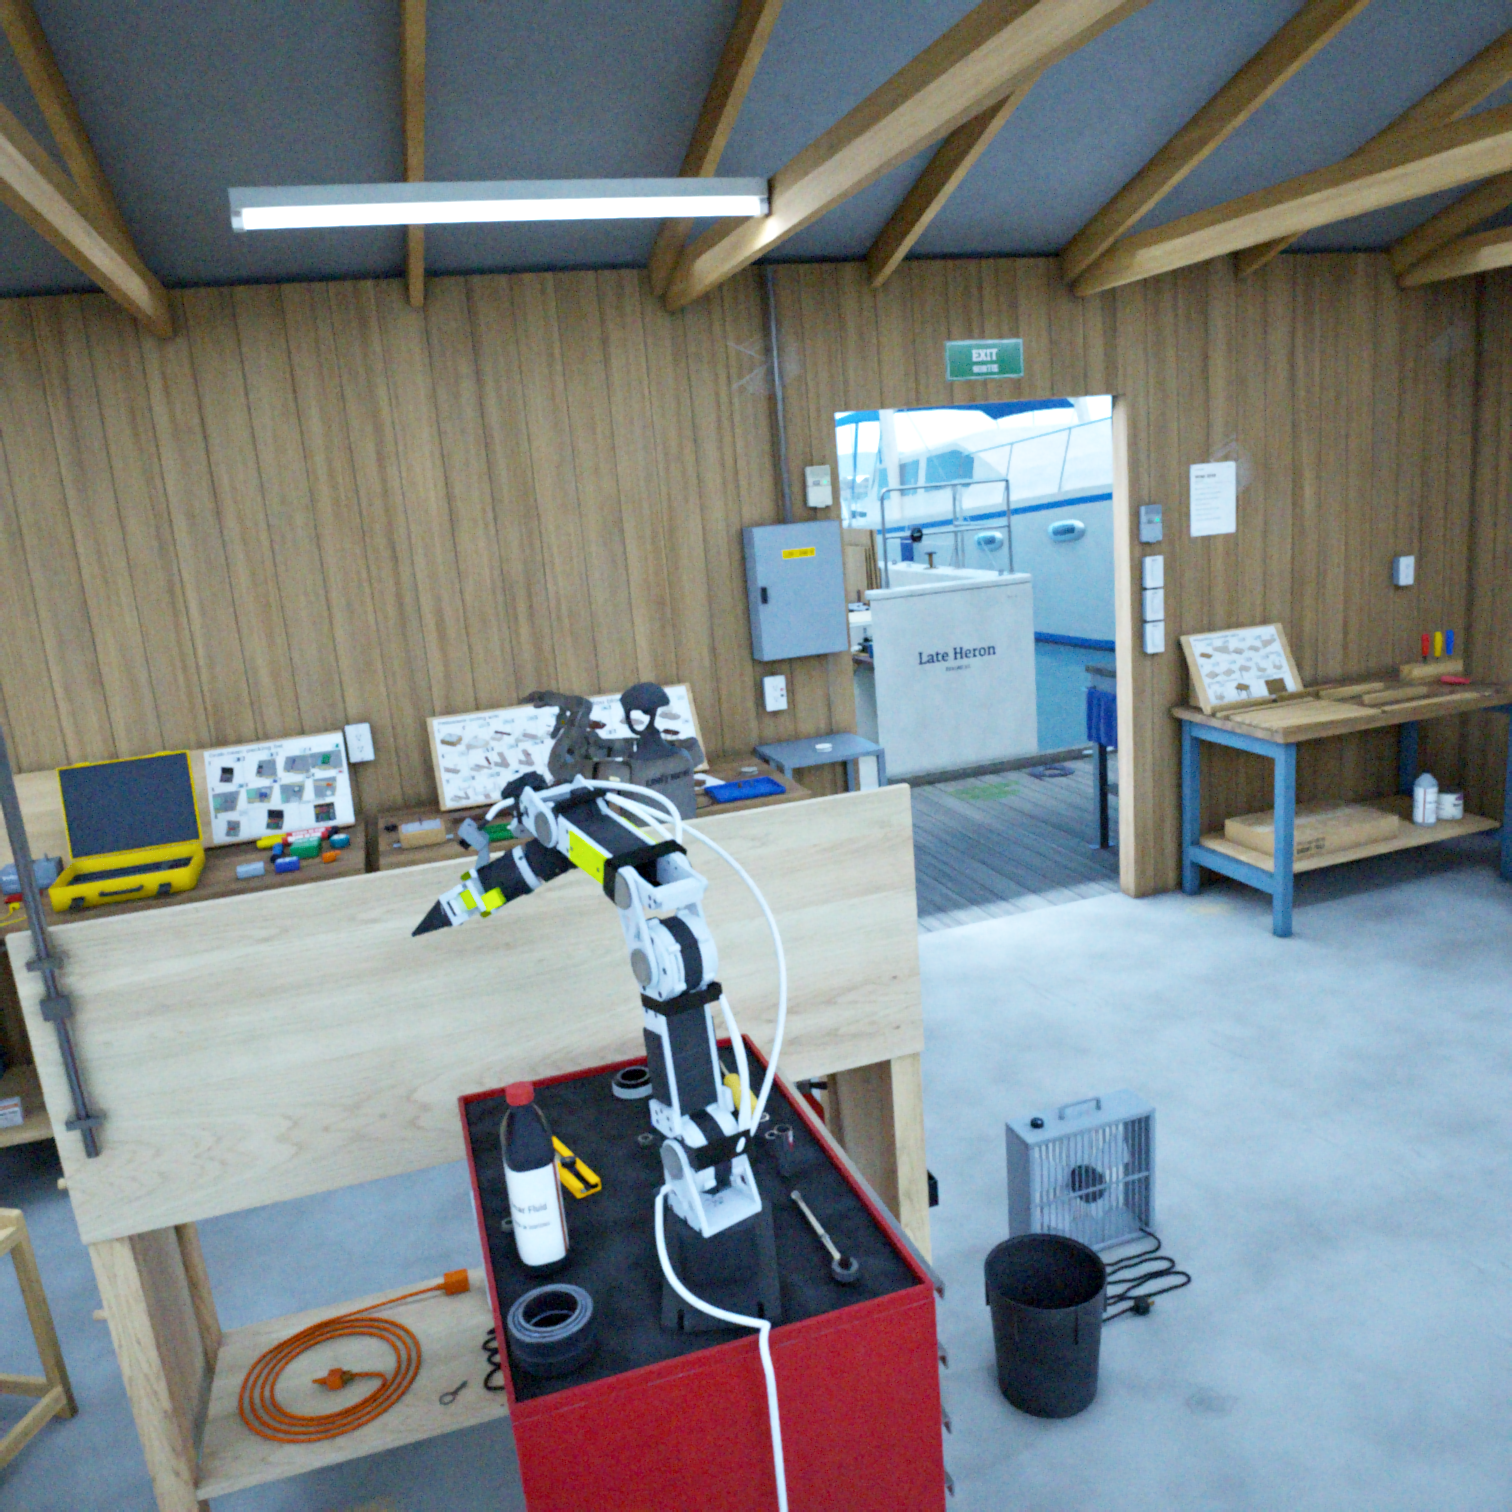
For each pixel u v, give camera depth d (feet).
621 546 13.166
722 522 13.467
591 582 13.138
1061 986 13.751
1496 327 16.003
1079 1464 7.118
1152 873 16.250
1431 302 15.938
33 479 11.274
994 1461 7.203
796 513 13.717
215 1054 5.769
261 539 12.014
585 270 12.684
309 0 8.125
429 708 12.852
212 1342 7.301
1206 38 10.365
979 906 16.483
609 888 4.219
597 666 13.336
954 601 22.870
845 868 6.643
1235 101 11.050
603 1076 5.961
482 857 4.822
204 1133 5.823
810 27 9.376
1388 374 15.933
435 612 12.683
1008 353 14.147
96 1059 5.599
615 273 12.593
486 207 8.747
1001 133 11.395
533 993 6.216
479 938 6.072
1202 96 11.297
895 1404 4.207
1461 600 17.079
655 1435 3.919
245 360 11.656
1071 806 20.805
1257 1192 9.601
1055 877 17.354
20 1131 10.715
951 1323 8.445
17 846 5.253
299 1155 5.992
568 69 9.377
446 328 12.179
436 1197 10.575
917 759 23.263
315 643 12.365
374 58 8.836
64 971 5.482
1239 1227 9.187
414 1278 9.457
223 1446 6.526
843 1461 4.185
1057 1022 12.878
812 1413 4.101
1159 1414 7.439
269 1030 5.829
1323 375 15.606
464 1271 7.761
